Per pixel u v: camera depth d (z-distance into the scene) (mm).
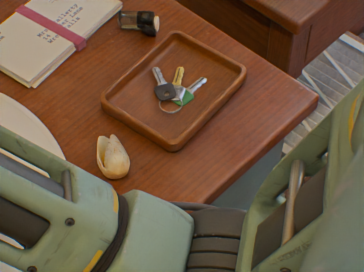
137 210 497
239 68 876
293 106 863
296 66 1091
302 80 1640
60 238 470
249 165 829
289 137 1542
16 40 914
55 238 469
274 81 887
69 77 891
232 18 1109
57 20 935
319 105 1585
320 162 443
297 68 1098
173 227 506
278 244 439
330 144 384
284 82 886
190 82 879
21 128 840
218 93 869
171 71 890
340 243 111
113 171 781
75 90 879
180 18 951
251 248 477
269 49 1079
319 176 410
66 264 478
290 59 1062
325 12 1014
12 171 468
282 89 879
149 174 807
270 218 459
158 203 507
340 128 366
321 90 1620
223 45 922
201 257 506
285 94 874
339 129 367
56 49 905
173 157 820
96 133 840
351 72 1642
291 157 445
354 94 373
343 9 1104
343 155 356
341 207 115
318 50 1120
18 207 466
